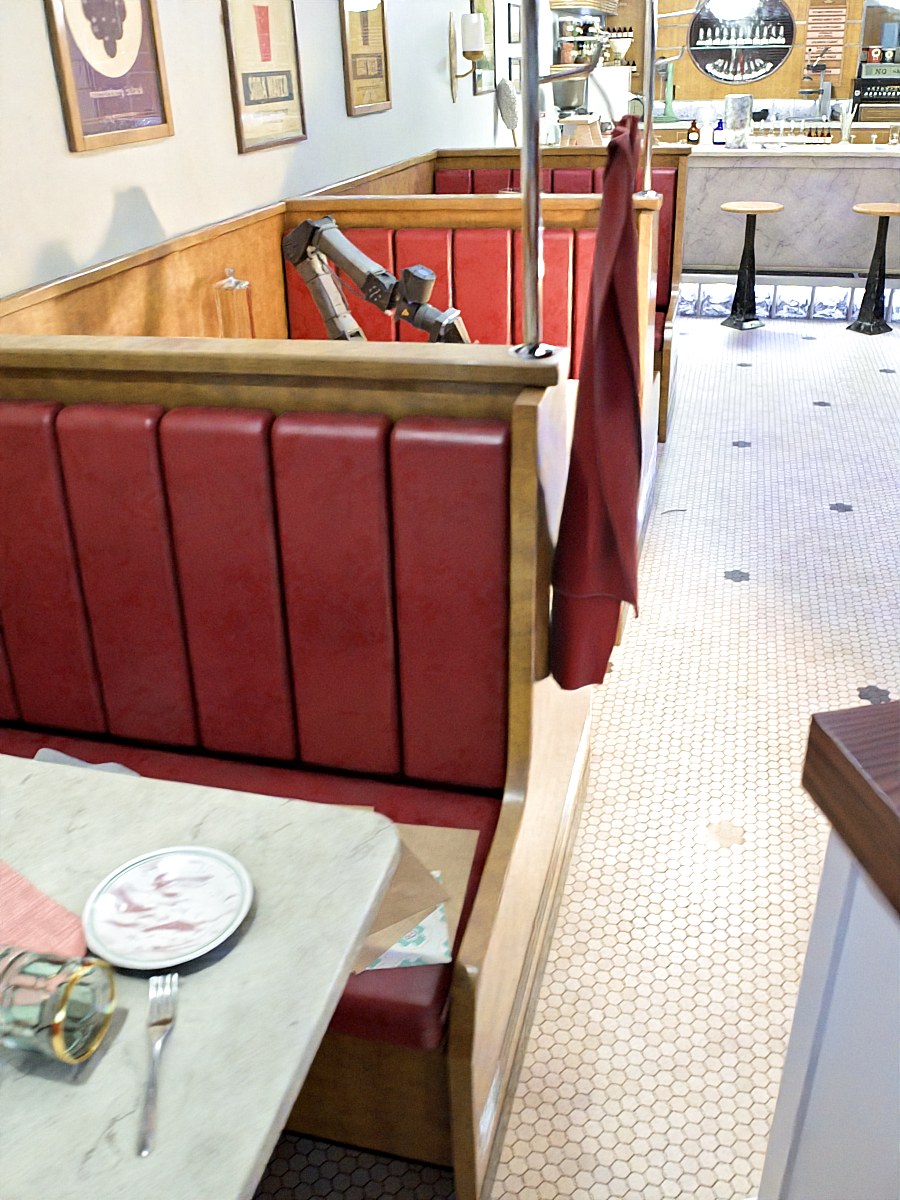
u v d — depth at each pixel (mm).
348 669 1567
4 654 1751
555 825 1834
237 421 1459
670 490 3876
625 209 1169
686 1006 1794
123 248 2313
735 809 2256
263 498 1488
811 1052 1140
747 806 2263
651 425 3360
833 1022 1101
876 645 2837
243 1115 817
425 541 1446
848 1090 1081
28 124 1957
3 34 1860
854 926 1034
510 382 1363
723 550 3404
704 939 1930
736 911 1989
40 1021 827
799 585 3167
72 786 1207
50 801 1183
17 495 1599
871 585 3148
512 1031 1557
